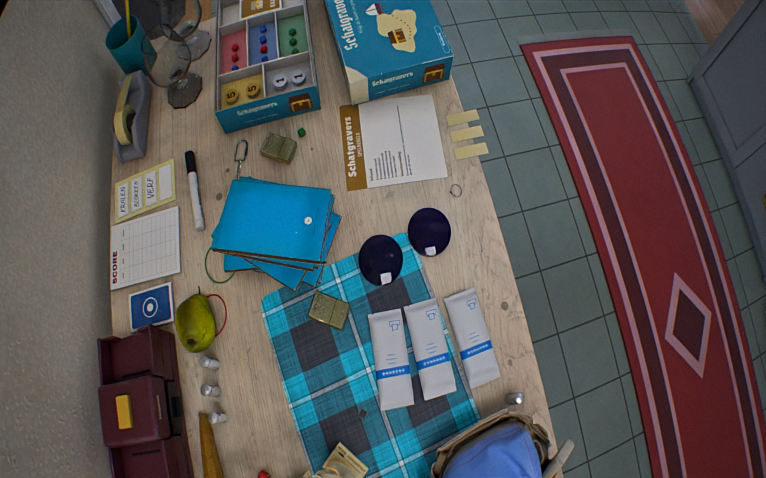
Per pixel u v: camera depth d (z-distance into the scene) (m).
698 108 1.635
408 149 0.703
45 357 0.453
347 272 0.647
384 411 0.593
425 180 0.690
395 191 0.684
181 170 0.696
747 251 1.445
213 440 0.575
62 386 0.478
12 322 0.397
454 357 0.614
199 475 0.564
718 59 1.409
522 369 0.610
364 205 0.677
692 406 1.277
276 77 0.692
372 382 0.604
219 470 0.552
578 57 1.671
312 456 0.575
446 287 0.643
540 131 1.567
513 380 0.606
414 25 0.705
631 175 1.519
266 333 0.623
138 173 0.694
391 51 0.688
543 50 1.674
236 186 0.624
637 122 1.589
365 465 0.571
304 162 0.698
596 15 1.758
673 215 1.477
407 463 0.574
